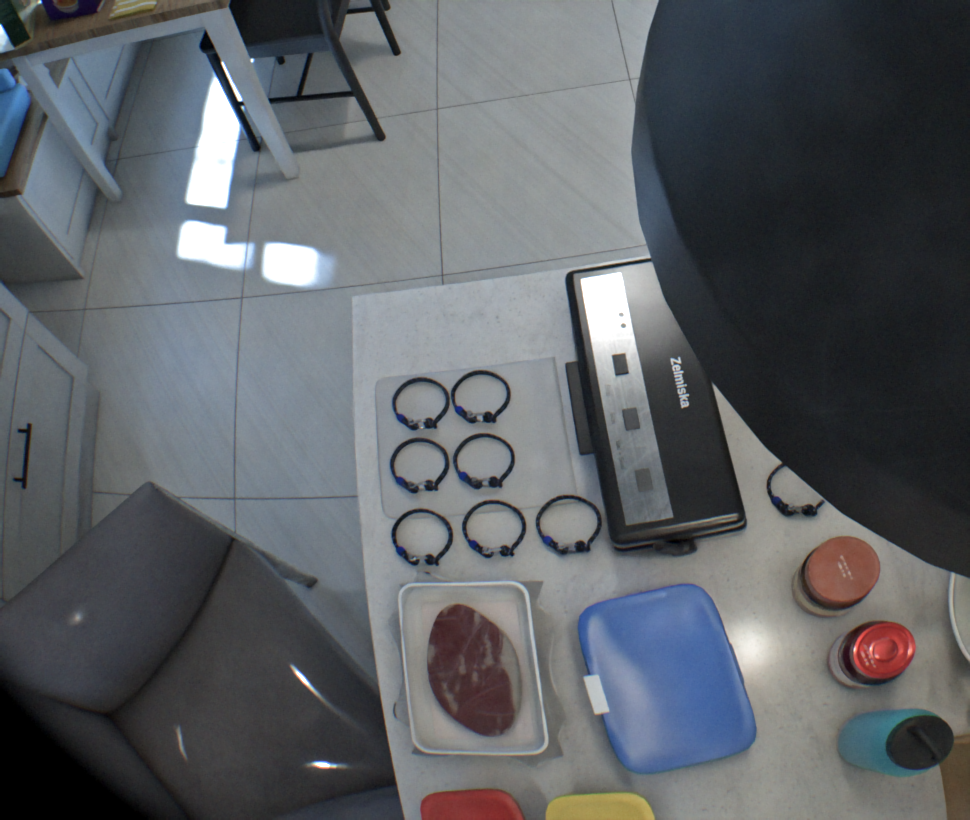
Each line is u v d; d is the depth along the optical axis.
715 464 0.836
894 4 0.133
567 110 2.530
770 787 0.625
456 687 0.686
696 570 0.819
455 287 1.079
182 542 1.027
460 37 2.758
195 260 2.122
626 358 0.926
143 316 1.975
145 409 1.775
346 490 1.693
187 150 2.410
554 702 0.701
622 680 0.672
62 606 0.817
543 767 0.641
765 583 0.805
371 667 1.385
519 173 2.366
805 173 0.141
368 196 2.302
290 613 1.124
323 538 1.599
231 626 1.043
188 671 0.952
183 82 2.626
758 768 0.643
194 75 2.649
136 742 0.818
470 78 2.626
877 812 0.590
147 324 1.958
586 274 1.005
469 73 2.641
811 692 0.708
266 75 2.645
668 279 0.172
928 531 0.128
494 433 0.936
